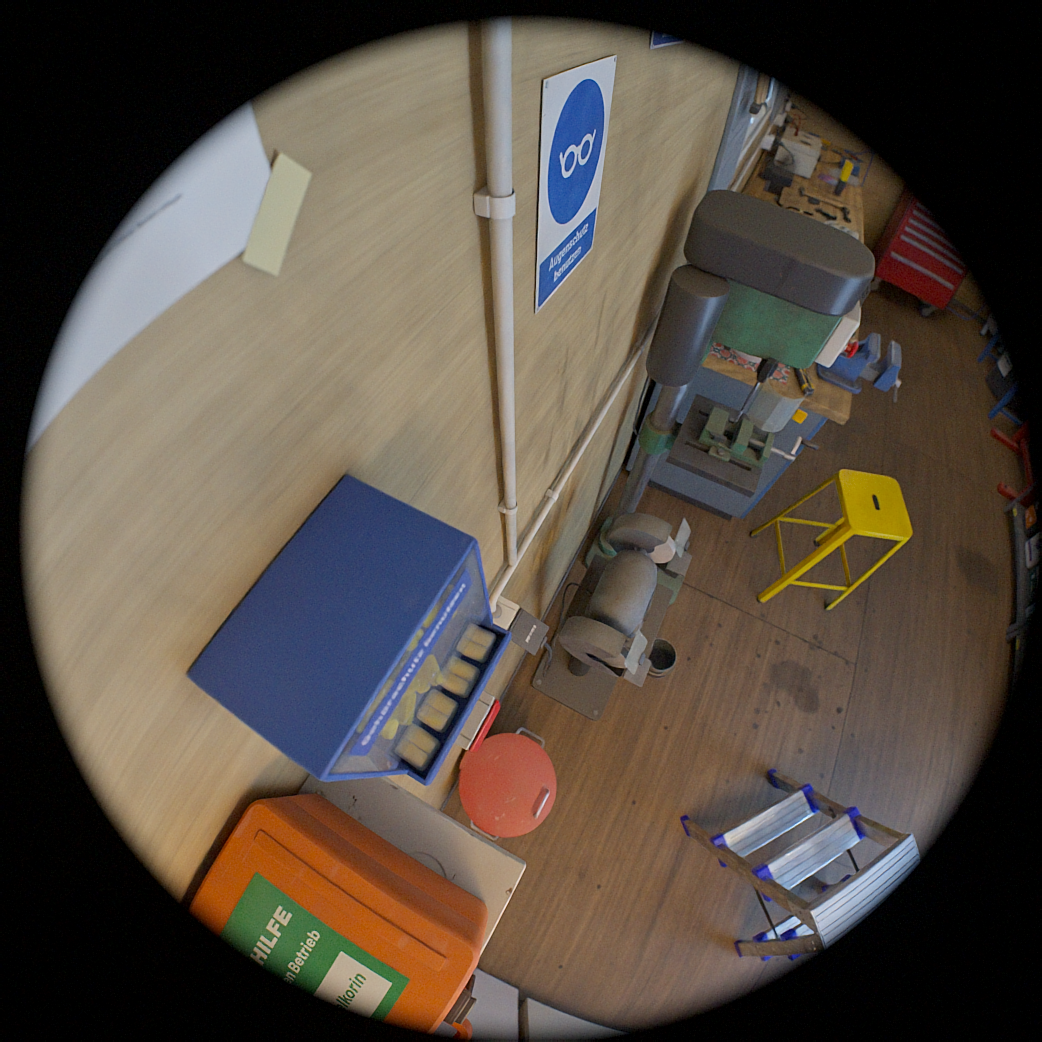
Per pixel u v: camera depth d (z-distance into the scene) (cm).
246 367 18.6
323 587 24.7
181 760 24.1
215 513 20.4
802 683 186.3
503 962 137.8
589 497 161.9
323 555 25.6
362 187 19.5
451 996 25.7
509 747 139.1
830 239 76.5
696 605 202.8
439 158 22.9
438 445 38.6
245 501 21.8
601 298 64.8
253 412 20.0
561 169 35.3
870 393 273.0
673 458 125.2
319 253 19.2
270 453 22.1
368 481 31.3
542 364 54.0
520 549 82.0
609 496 229.7
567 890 149.9
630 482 161.3
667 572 118.4
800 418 98.4
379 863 32.9
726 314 92.7
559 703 181.7
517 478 65.5
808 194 225.2
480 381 40.7
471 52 20.2
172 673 21.4
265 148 14.3
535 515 88.6
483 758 137.3
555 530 121.2
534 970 136.7
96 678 16.9
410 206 22.9
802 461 243.7
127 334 13.0
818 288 75.3
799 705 181.8
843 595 187.9
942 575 211.6
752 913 144.7
